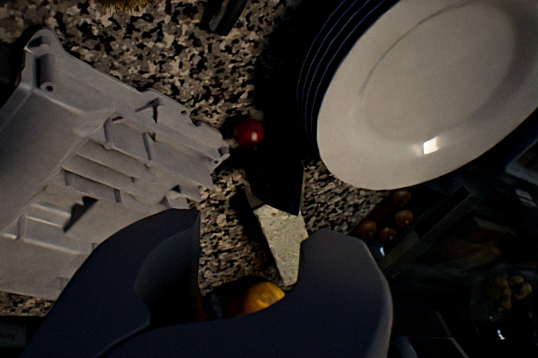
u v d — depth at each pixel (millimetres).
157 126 344
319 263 139
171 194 374
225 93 364
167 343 101
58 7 285
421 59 342
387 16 290
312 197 482
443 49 343
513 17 341
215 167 400
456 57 352
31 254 357
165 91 346
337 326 109
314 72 327
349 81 318
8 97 262
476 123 403
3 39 287
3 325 1803
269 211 424
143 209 366
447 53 347
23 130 280
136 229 154
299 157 437
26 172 300
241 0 297
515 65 375
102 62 316
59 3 283
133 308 112
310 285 125
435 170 418
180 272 157
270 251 471
